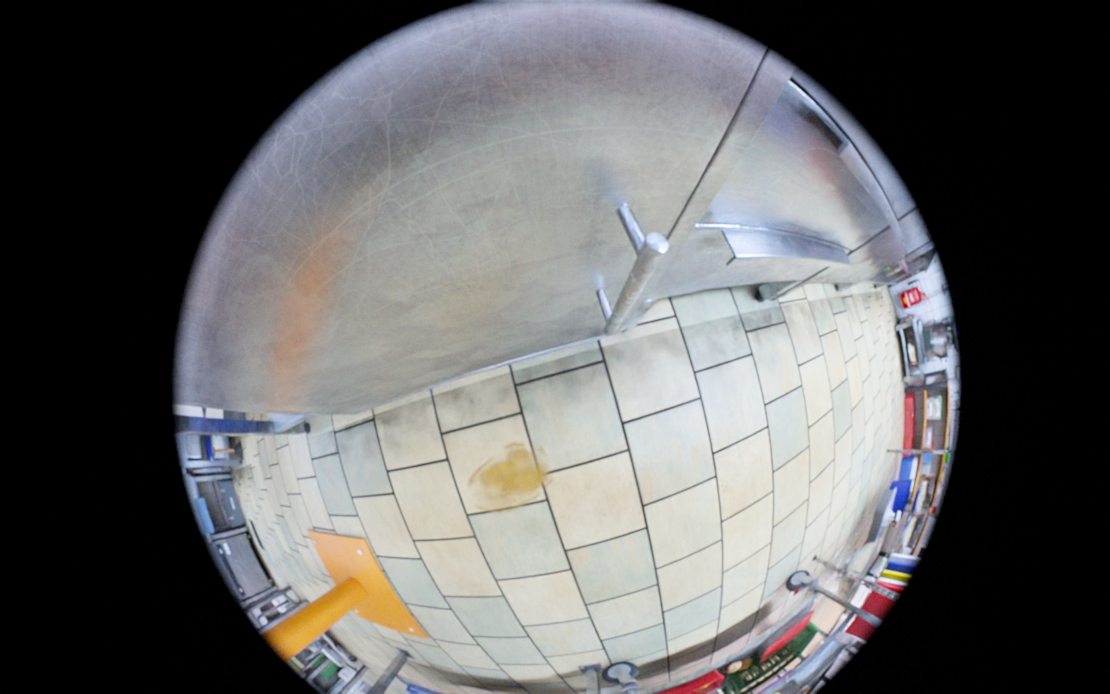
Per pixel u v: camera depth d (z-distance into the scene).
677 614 0.560
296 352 0.142
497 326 0.288
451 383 0.616
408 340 0.238
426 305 0.188
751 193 0.144
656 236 0.116
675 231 0.172
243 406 0.126
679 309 0.631
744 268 0.334
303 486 0.585
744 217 0.187
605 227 0.156
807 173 0.082
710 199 0.129
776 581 0.557
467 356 0.364
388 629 0.535
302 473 0.590
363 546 0.562
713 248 0.258
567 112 0.060
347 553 0.556
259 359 0.101
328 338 0.158
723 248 0.260
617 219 0.148
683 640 0.545
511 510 0.593
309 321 0.121
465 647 0.543
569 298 0.267
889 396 0.610
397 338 0.223
